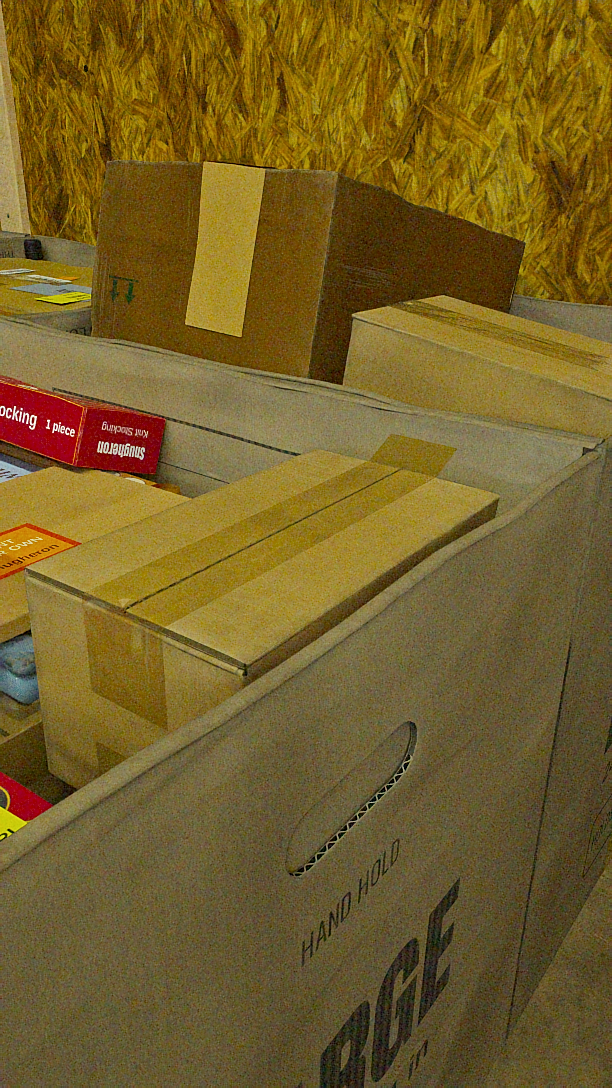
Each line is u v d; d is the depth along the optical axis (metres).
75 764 0.418
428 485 0.498
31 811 0.324
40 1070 0.246
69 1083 0.258
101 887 0.248
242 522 0.442
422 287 0.866
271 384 0.646
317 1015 0.395
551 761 0.624
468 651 0.428
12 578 0.507
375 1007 0.456
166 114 1.339
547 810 0.650
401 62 1.085
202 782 0.277
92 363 0.769
